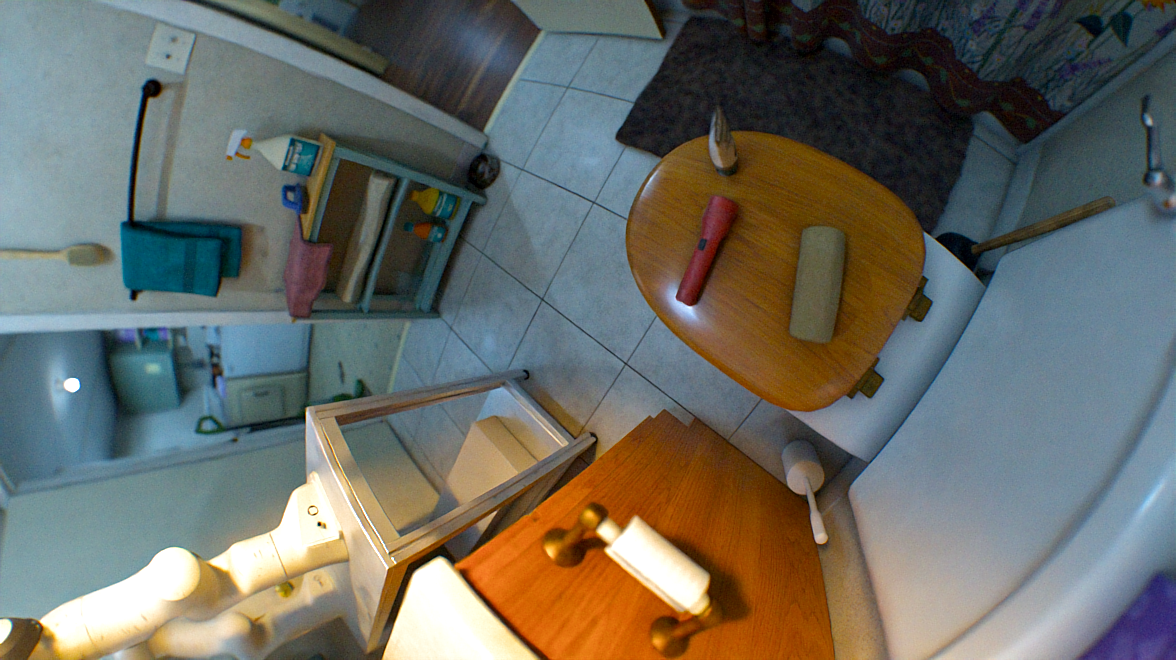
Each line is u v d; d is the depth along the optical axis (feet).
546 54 3.641
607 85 3.219
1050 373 0.386
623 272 3.240
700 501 1.737
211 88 1.350
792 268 1.298
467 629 0.621
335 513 1.627
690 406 2.946
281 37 1.551
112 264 1.208
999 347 0.648
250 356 6.979
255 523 2.705
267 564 1.166
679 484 1.806
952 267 1.002
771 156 1.303
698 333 1.537
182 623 0.945
